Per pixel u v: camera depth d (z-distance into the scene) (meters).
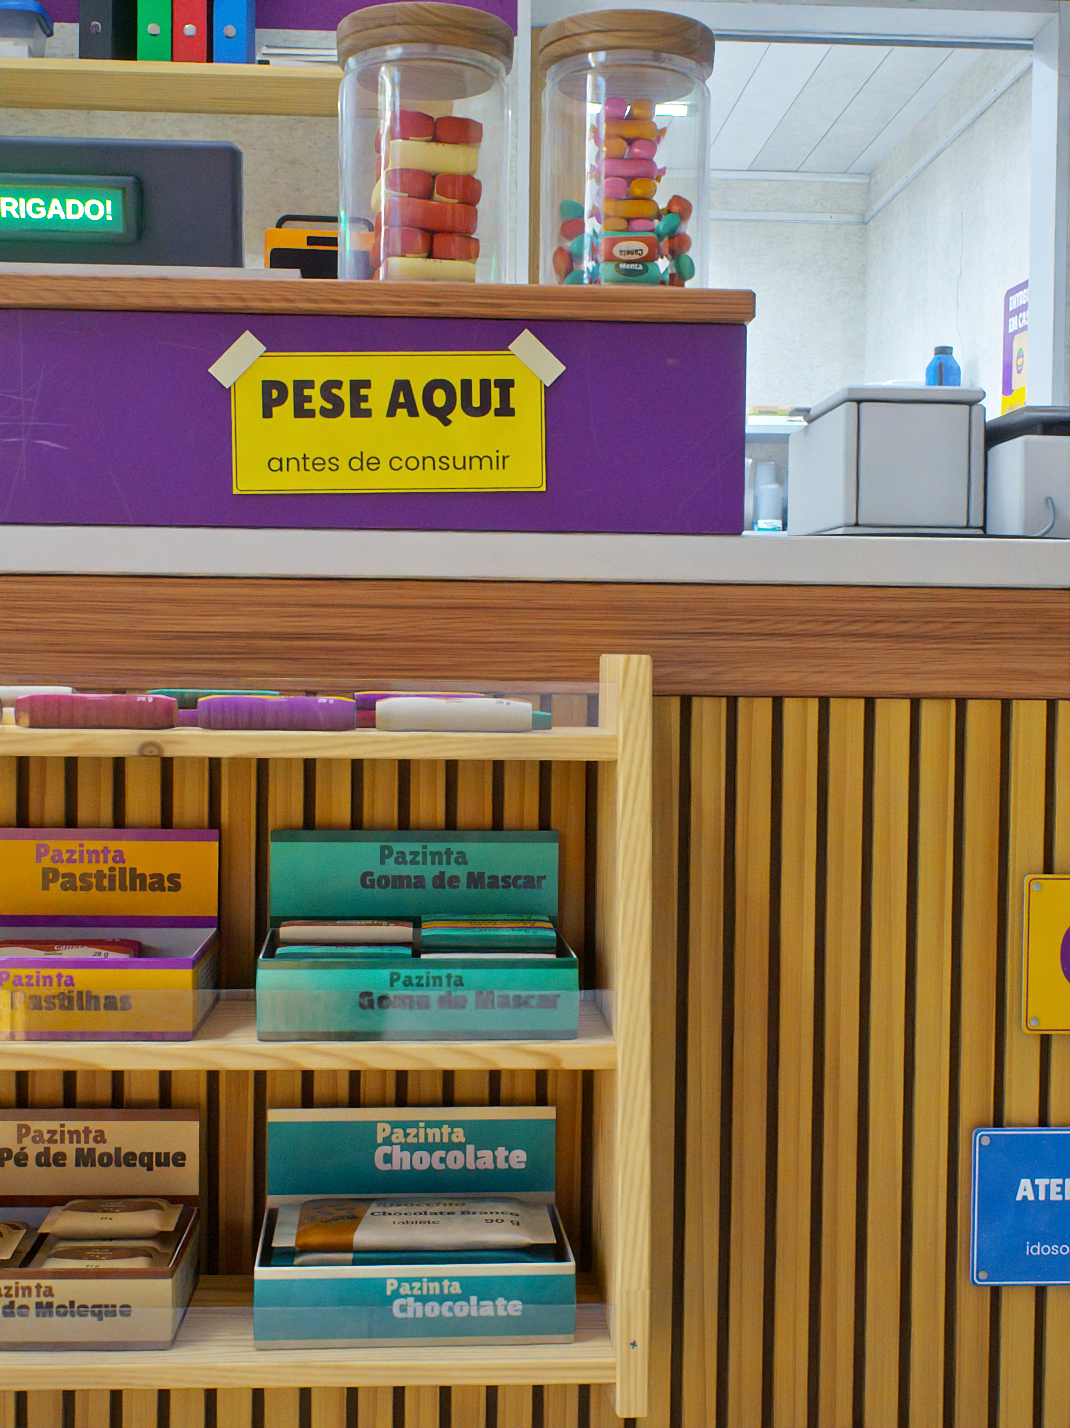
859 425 1.452
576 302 1.167
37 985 1.046
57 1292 1.048
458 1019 1.062
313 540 1.169
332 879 1.169
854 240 7.824
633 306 1.169
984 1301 1.214
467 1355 1.051
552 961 1.065
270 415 1.165
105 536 1.162
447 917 1.142
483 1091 1.190
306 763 1.183
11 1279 1.047
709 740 1.192
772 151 7.469
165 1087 1.184
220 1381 1.035
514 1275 1.065
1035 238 3.790
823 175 7.778
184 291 1.152
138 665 1.167
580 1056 1.056
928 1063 1.207
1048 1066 1.216
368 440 1.168
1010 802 1.206
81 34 3.335
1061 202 3.672
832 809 1.198
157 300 1.151
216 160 1.456
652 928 1.193
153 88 3.415
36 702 1.068
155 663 1.168
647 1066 1.049
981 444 1.455
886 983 1.203
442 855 1.175
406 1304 1.060
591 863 1.196
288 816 1.178
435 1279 1.061
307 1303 1.055
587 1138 1.201
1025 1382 1.217
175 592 1.167
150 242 1.469
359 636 1.175
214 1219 1.189
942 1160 1.209
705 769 1.192
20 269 1.156
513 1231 1.091
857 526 1.454
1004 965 1.214
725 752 1.194
